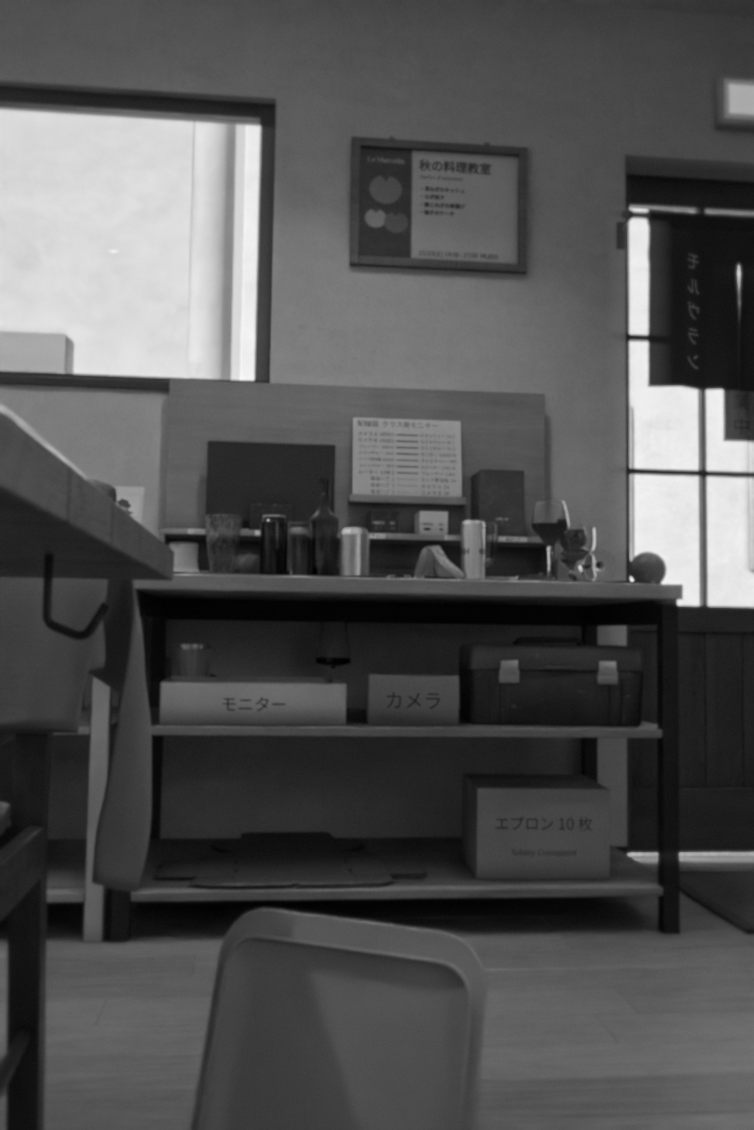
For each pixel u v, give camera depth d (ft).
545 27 9.819
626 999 5.948
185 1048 5.155
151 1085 4.734
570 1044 5.280
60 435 9.092
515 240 9.613
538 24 9.814
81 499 1.678
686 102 9.911
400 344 9.460
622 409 9.630
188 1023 5.486
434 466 9.194
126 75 9.378
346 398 9.224
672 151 9.861
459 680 8.132
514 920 7.575
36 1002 3.616
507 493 8.887
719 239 9.578
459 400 9.327
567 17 9.849
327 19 9.607
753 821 9.915
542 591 7.268
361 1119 2.191
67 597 3.676
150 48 9.418
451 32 9.720
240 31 9.515
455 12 9.738
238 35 9.510
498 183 9.635
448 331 9.514
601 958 6.706
